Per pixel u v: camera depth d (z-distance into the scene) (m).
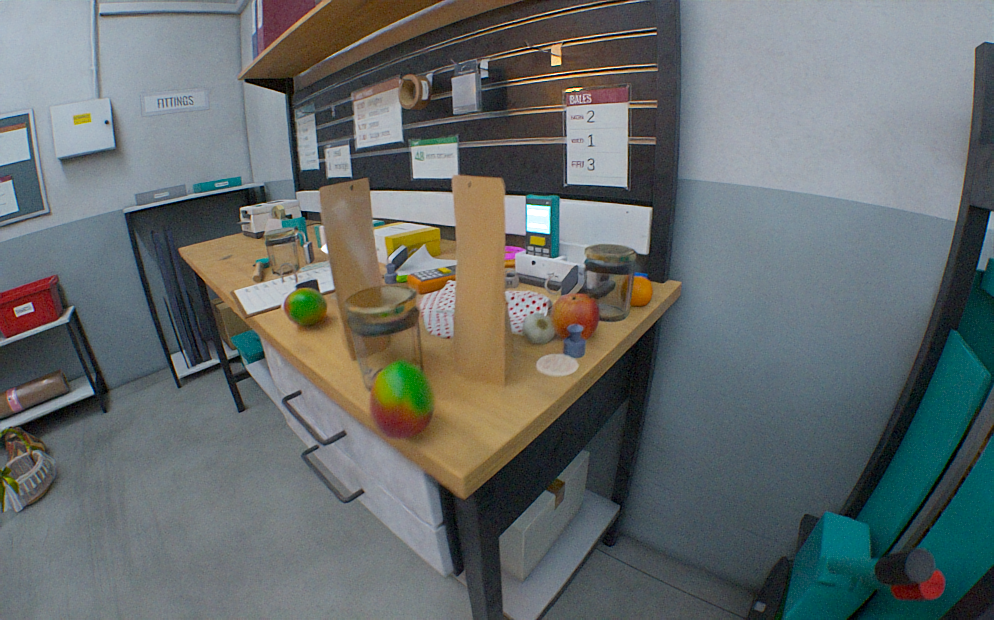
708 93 0.657
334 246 0.459
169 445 1.502
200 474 1.361
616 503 1.047
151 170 1.886
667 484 0.996
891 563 0.224
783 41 0.531
